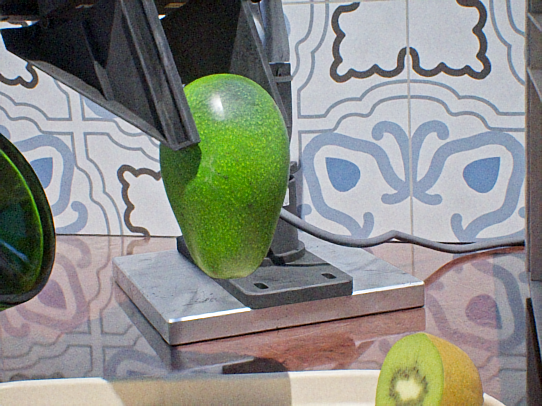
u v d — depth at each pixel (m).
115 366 0.688
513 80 0.896
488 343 0.694
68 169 1.030
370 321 0.747
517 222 0.920
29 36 0.510
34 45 0.510
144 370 0.679
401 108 0.927
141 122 0.475
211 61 0.527
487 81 0.902
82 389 0.582
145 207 1.016
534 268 0.761
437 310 0.763
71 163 1.028
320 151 0.956
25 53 0.500
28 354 0.720
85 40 0.485
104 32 0.483
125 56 0.478
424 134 0.926
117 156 1.013
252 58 0.512
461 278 0.836
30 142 1.035
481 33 0.895
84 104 1.011
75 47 0.495
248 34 0.511
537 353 0.673
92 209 1.032
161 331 0.734
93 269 0.917
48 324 0.779
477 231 0.931
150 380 0.580
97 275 0.898
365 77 0.930
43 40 0.507
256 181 0.470
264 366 0.674
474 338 0.704
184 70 0.538
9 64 1.024
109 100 0.483
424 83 0.917
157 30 0.463
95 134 1.014
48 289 0.866
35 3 0.509
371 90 0.931
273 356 0.690
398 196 0.944
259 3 0.747
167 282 0.800
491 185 0.919
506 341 0.696
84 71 0.494
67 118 1.019
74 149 1.024
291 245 0.803
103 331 0.757
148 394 0.581
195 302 0.748
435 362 0.503
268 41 0.746
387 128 0.934
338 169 0.954
